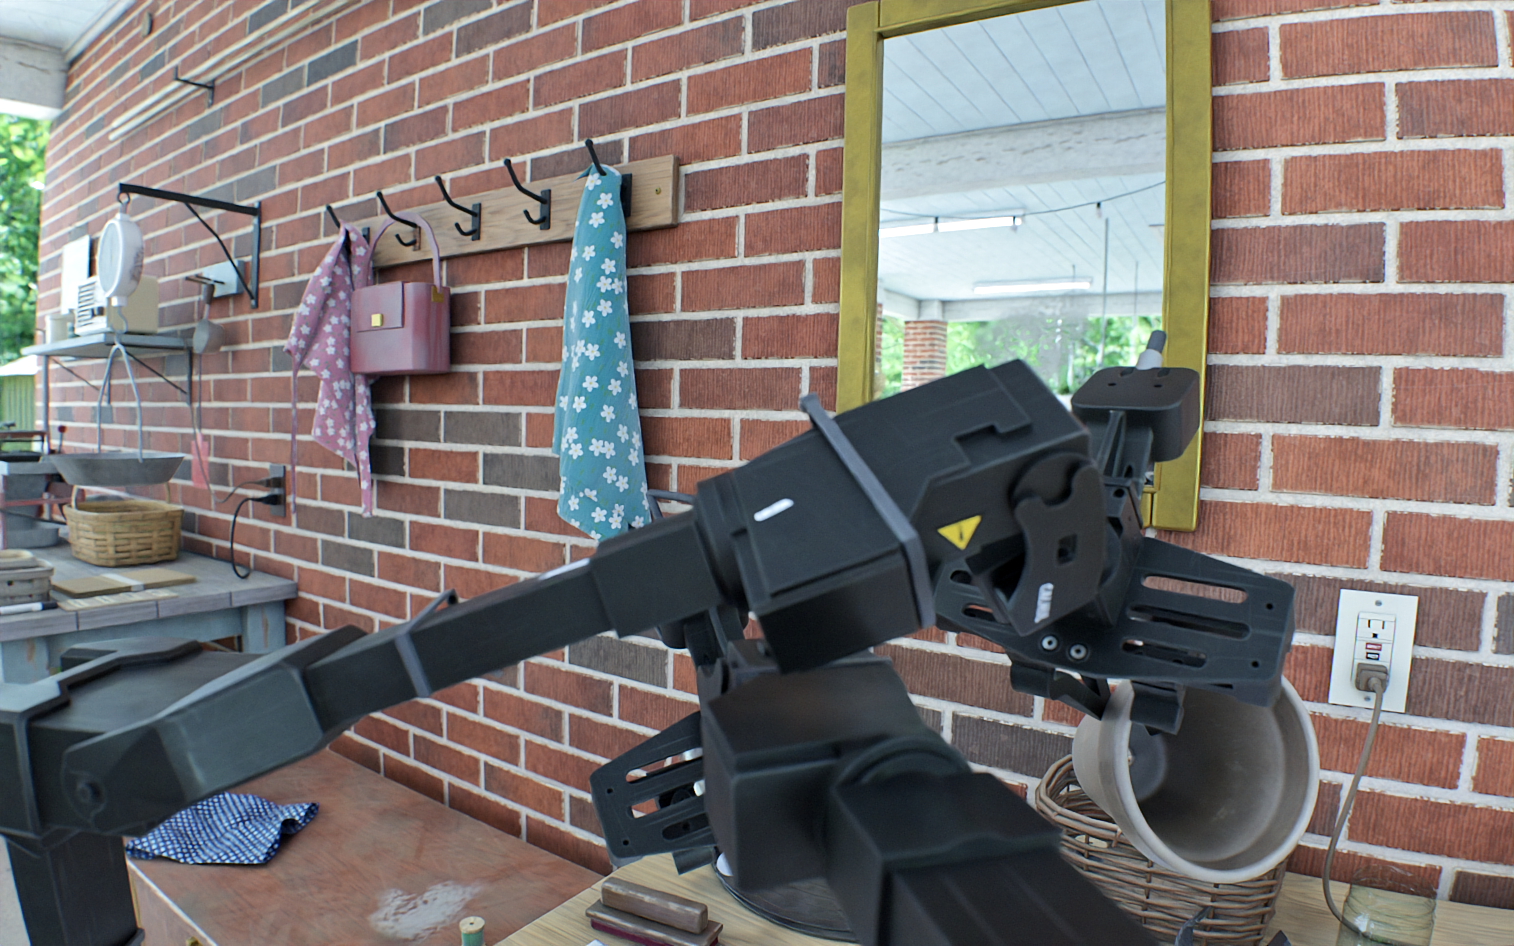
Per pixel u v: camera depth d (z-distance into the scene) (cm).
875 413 26.4
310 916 102.6
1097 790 41.8
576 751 132.4
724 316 113.4
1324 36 74.3
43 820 21.7
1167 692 32.0
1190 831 41.0
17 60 248.6
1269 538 79.8
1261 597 29.6
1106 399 34.4
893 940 16.9
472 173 139.5
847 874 18.9
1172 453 33.3
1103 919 15.3
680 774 38.3
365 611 162.5
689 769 38.5
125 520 196.4
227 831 121.8
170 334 209.0
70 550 196.9
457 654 24.3
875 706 23.8
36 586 136.7
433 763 152.7
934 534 25.1
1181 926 66.3
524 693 138.3
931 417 25.5
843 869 19.1
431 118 145.0
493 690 142.1
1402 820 73.7
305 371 171.1
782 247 107.7
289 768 147.8
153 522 184.2
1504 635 68.9
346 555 164.8
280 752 23.0
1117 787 36.8
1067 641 32.5
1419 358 72.3
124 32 231.5
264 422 181.0
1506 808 68.8
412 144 148.2
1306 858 78.5
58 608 138.9
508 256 135.3
